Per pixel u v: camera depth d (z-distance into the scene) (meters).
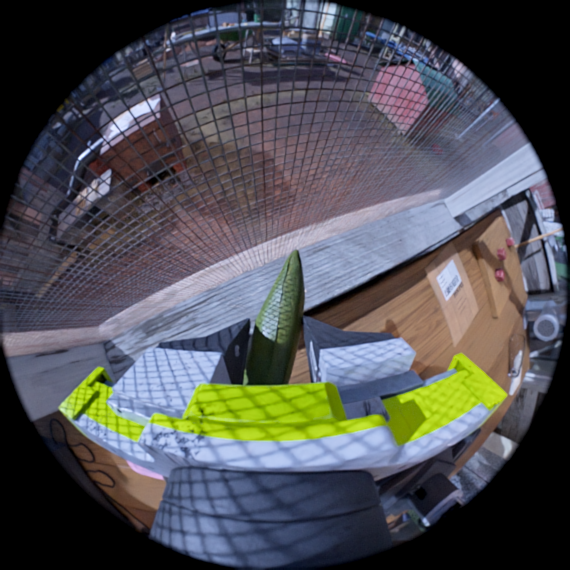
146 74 1.508
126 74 1.617
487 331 0.243
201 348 0.069
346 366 0.053
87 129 1.261
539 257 0.463
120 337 0.172
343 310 0.231
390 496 0.146
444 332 0.236
